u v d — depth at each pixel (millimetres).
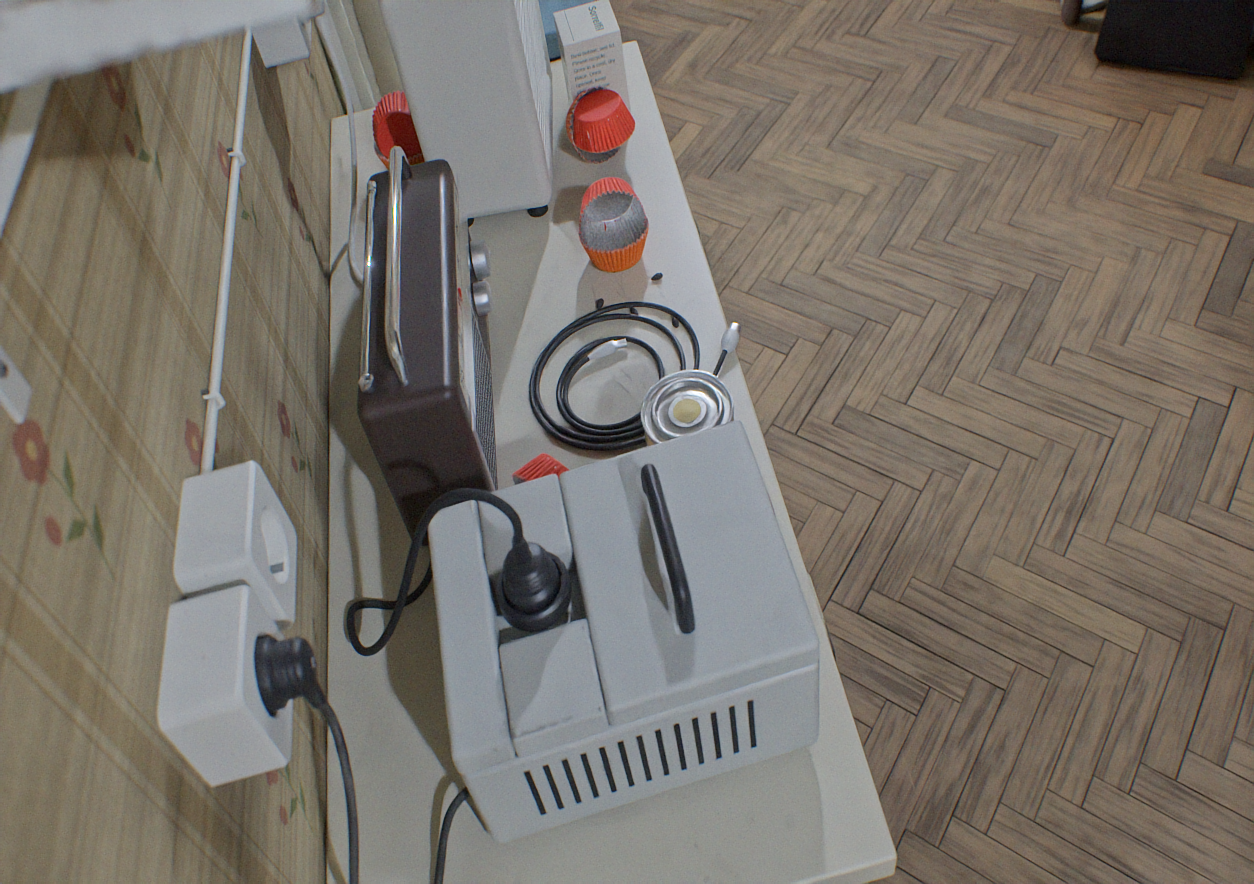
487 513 714
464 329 835
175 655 545
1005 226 2172
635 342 963
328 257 1101
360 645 784
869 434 1909
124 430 553
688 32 2746
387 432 765
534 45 1082
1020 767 1524
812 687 656
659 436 809
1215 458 1781
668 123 2530
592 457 896
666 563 636
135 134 649
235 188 808
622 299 1003
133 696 507
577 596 693
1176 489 1757
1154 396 1873
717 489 699
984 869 1450
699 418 811
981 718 1574
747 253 2229
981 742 1553
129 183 624
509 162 1033
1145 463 1794
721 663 625
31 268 491
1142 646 1605
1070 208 2177
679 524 687
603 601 661
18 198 492
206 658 542
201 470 640
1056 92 2401
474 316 895
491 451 864
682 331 968
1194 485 1757
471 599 675
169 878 506
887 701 1609
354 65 2263
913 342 2022
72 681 456
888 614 1694
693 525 685
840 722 730
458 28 936
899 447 1883
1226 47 2293
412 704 783
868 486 1843
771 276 2179
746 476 702
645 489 673
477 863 707
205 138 780
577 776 661
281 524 643
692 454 719
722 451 717
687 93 2590
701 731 660
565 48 1086
